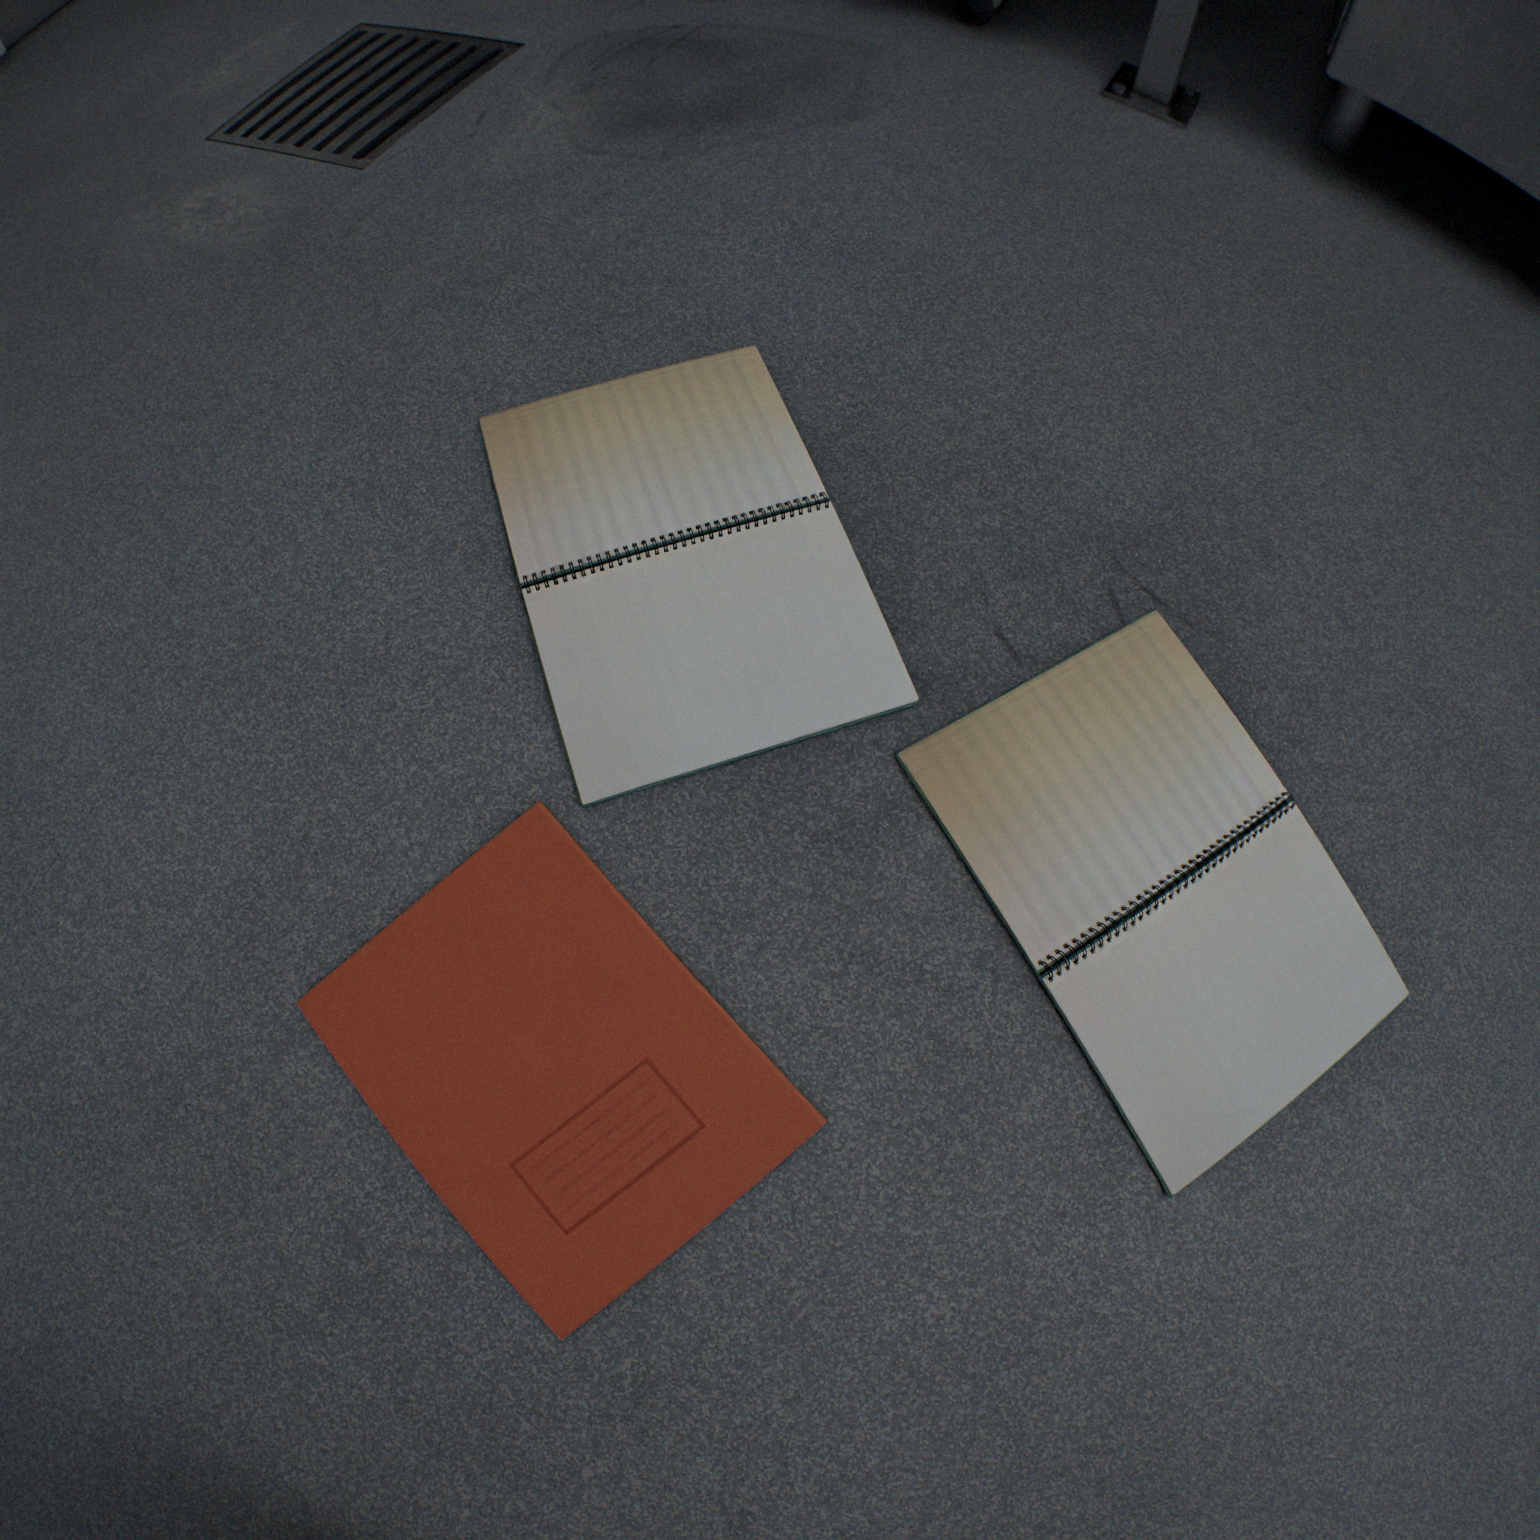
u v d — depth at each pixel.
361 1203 0.492
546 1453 0.442
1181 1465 0.427
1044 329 0.705
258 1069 0.517
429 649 0.611
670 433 0.661
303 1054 0.521
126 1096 0.509
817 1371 0.459
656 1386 0.457
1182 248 0.749
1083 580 0.624
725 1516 0.428
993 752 0.577
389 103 0.845
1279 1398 0.437
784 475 0.646
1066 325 0.708
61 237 0.804
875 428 0.668
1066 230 0.751
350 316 0.722
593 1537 0.423
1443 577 0.628
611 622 0.608
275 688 0.603
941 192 0.767
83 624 0.625
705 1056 0.517
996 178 0.777
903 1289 0.475
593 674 0.596
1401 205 0.802
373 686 0.602
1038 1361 0.457
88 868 0.560
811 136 0.798
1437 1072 0.502
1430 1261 0.458
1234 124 0.836
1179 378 0.690
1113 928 0.538
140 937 0.544
